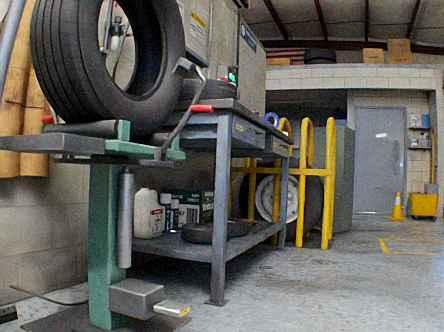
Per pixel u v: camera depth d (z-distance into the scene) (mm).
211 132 1585
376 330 1153
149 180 2202
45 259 1415
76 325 1105
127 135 978
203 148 2231
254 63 4278
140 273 1913
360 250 2746
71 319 1150
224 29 3313
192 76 2711
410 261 2266
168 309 1024
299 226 2897
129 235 1125
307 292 1671
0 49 365
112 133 963
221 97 1617
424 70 5503
